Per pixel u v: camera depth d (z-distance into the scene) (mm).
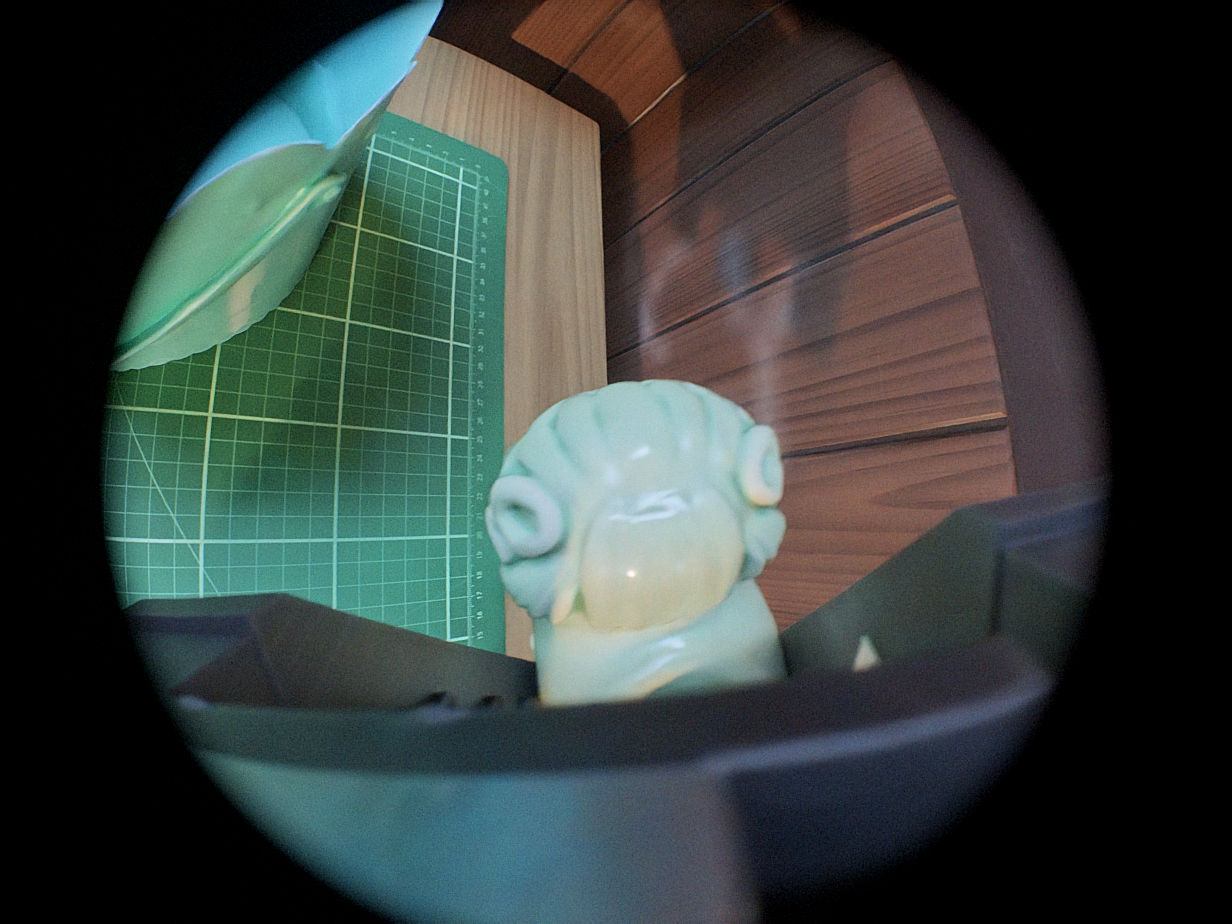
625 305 373
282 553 167
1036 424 158
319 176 97
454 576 211
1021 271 161
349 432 189
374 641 55
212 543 151
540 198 275
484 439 229
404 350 208
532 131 277
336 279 191
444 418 217
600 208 308
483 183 246
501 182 254
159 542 139
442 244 226
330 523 180
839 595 66
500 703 85
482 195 245
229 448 159
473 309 234
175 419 147
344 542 182
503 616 224
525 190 268
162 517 141
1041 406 156
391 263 208
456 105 242
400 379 206
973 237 176
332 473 183
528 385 253
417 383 211
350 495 186
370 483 192
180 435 148
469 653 82
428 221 222
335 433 185
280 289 158
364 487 190
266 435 168
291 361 176
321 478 180
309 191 97
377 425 197
